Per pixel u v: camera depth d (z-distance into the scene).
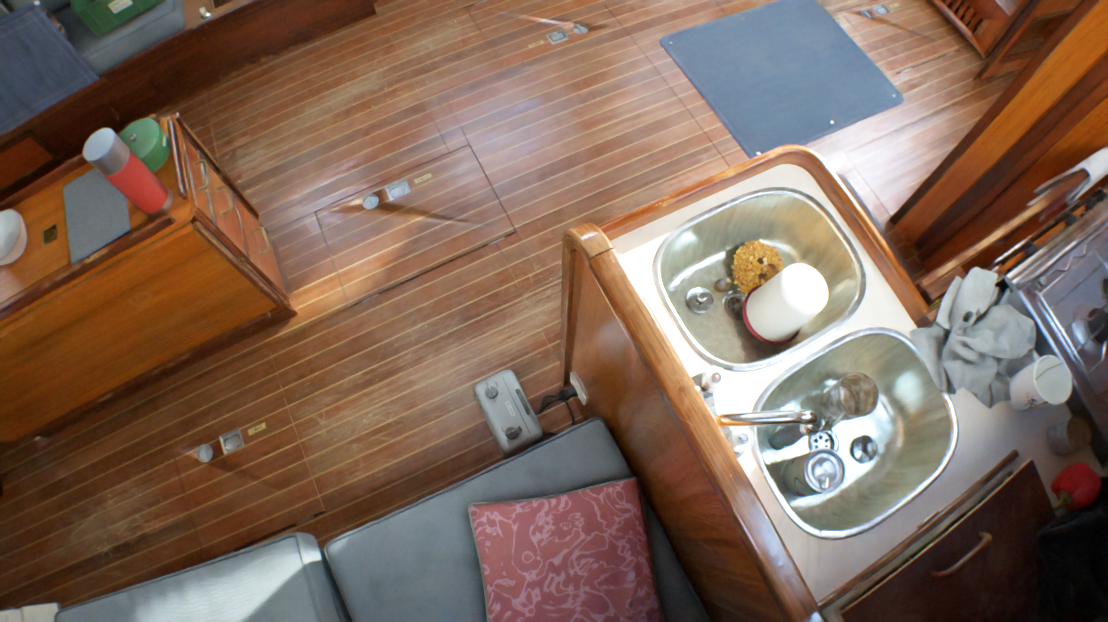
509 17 2.449
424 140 2.207
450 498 1.319
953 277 0.975
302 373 1.875
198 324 1.612
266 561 1.149
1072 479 0.804
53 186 1.320
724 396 0.935
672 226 1.047
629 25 2.428
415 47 2.389
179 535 1.669
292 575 1.141
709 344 1.126
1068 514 0.806
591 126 2.224
